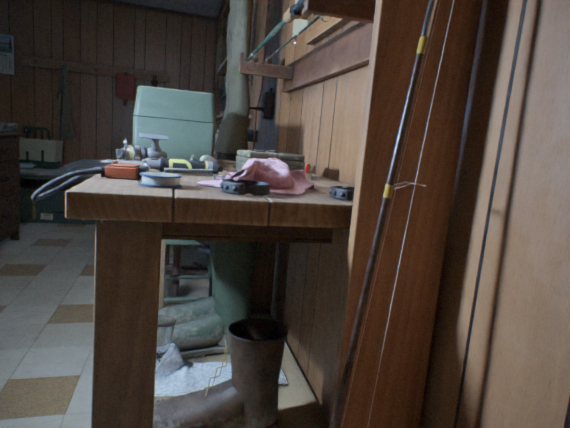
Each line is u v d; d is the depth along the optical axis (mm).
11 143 3017
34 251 3031
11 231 3126
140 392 633
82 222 3980
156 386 1092
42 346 1766
